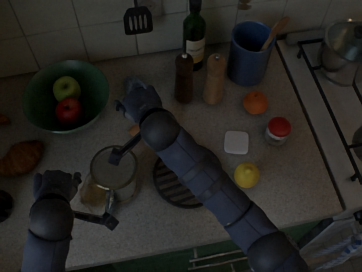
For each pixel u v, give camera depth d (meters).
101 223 0.656
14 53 1.075
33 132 1.060
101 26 1.060
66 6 0.975
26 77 1.153
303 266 0.632
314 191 0.982
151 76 1.156
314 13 1.183
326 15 1.201
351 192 0.989
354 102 1.127
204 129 1.069
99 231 0.928
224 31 1.178
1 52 1.060
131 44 1.146
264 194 0.978
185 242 0.917
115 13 1.030
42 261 0.574
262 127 1.074
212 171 0.691
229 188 0.692
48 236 0.588
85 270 1.264
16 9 0.947
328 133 1.074
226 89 1.135
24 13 0.964
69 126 1.022
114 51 1.157
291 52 1.218
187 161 0.685
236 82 1.134
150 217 0.947
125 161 0.885
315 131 1.079
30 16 0.976
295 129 1.071
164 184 0.989
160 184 0.971
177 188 0.984
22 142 0.997
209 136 1.058
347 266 1.757
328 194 0.978
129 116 0.830
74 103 1.006
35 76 1.051
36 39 1.049
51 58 1.125
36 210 0.591
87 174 1.000
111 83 1.143
